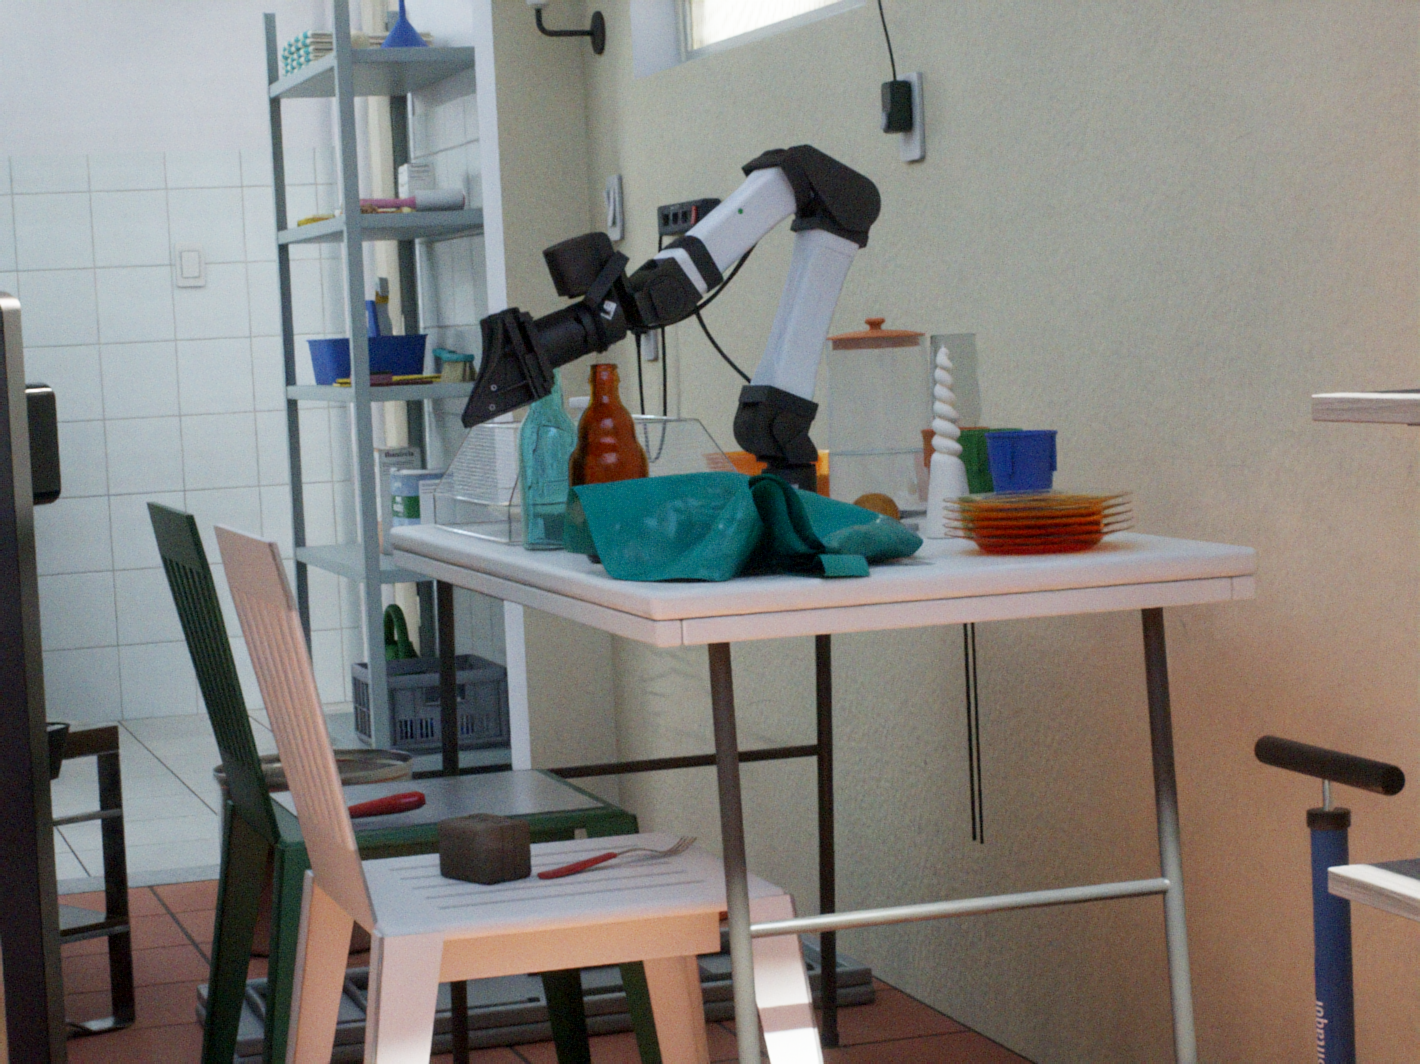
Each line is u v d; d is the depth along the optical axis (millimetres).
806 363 3456
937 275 4204
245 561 3070
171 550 3651
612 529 3043
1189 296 3478
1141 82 3559
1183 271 3488
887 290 4390
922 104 4210
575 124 5874
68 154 8142
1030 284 3903
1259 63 3283
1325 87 3151
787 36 4729
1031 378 3920
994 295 4018
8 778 3417
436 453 7335
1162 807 3064
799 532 2945
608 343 3362
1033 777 4000
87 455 8197
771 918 3027
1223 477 3427
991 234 4014
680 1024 3458
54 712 8206
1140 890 3054
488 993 4510
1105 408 3713
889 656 4481
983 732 4154
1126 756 3721
